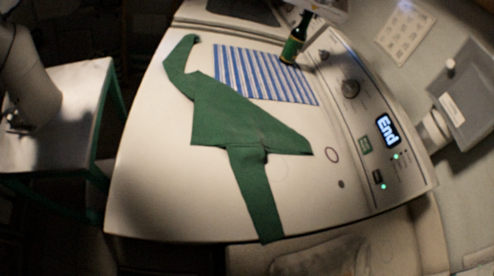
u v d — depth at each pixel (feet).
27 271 1.323
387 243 1.081
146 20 3.702
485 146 0.641
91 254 2.369
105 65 1.443
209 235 0.887
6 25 0.394
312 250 0.921
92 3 2.943
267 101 1.608
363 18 2.152
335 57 1.918
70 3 2.608
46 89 0.870
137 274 2.507
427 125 1.085
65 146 0.925
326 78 1.988
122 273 2.406
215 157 1.169
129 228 0.776
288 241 0.968
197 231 0.883
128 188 0.895
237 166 1.165
